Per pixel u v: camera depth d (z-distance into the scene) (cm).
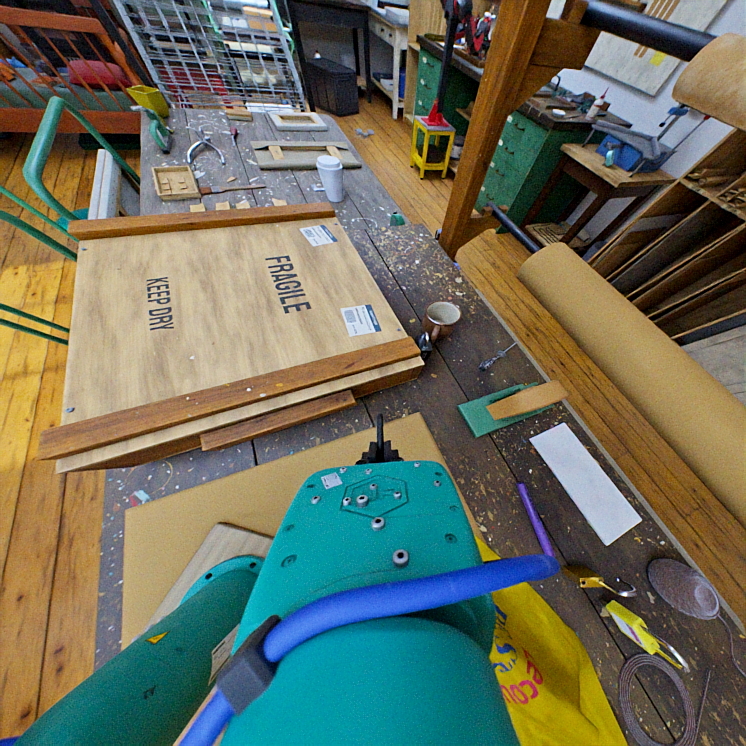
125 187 97.9
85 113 182.5
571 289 53.7
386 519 11.0
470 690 5.3
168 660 19.1
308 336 40.1
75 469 28.0
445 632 6.3
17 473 99.9
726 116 30.1
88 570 89.1
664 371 44.2
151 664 18.5
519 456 46.3
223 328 38.7
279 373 34.4
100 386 32.1
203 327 38.4
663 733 31.2
